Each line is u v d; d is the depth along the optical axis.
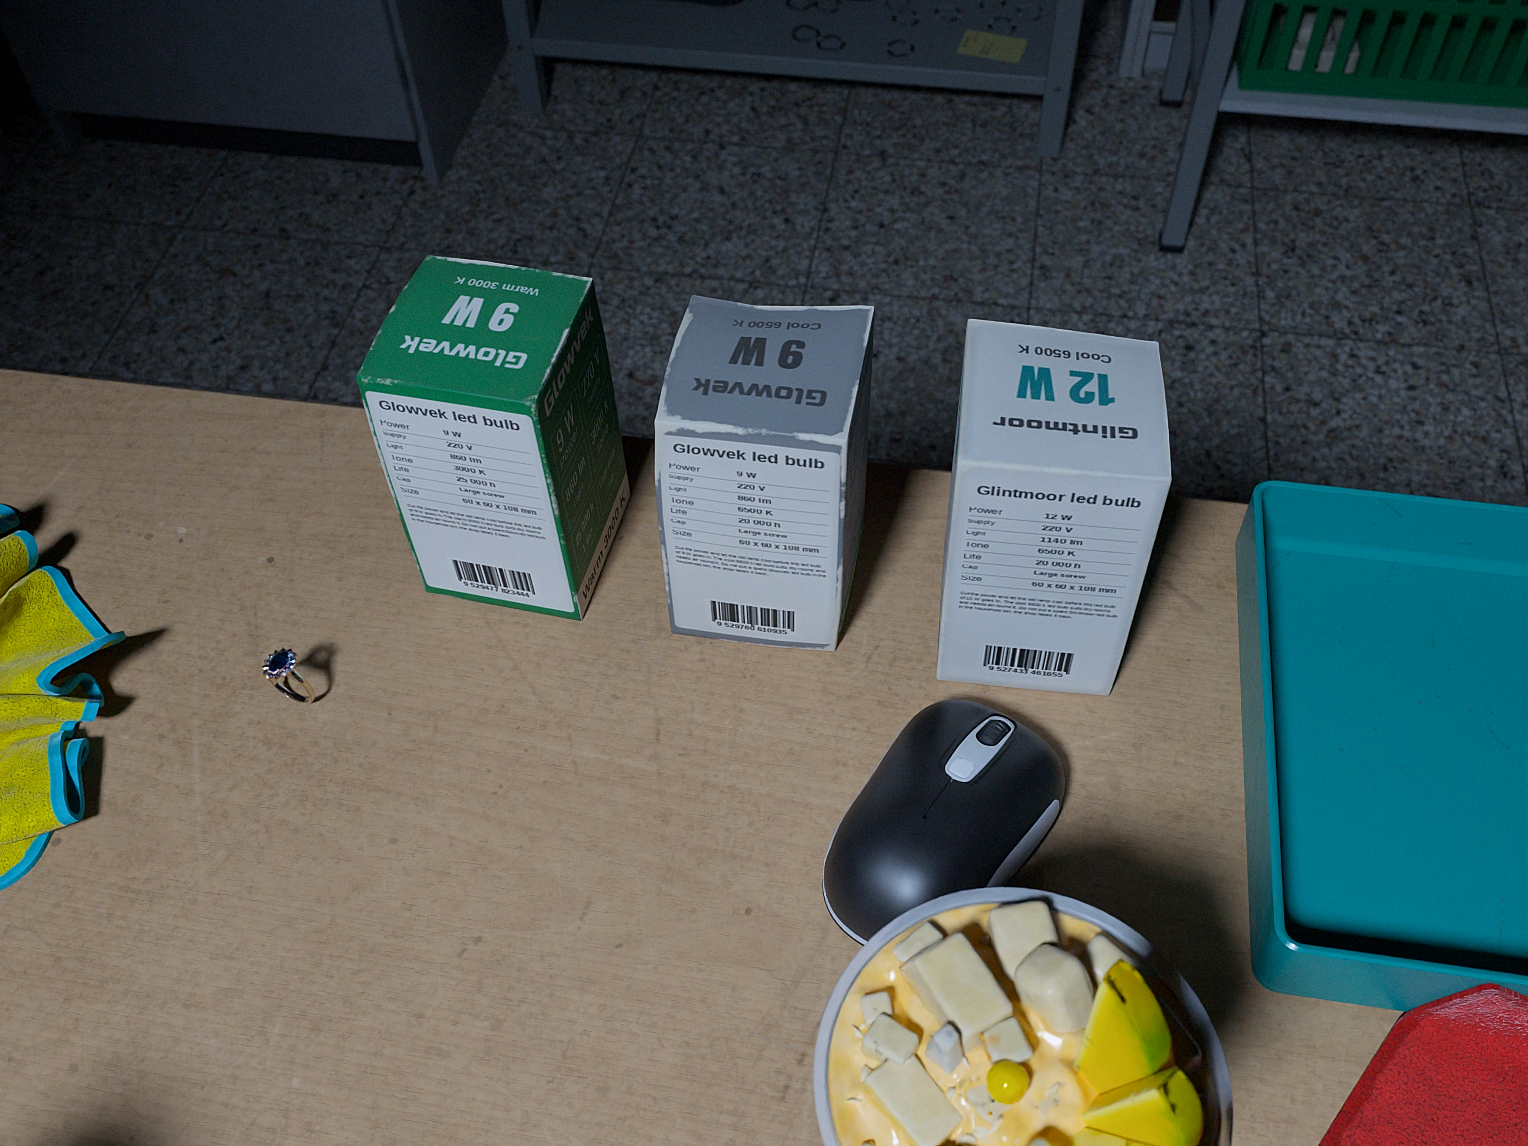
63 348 1.950
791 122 2.228
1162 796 0.511
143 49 2.020
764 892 0.492
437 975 0.476
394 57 1.963
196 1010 0.470
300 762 0.527
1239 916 0.483
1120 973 0.298
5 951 0.484
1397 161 2.140
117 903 0.494
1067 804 0.510
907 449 1.807
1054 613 0.501
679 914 0.488
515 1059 0.459
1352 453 1.788
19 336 1.966
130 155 2.210
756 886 0.493
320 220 2.105
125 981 0.477
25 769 0.511
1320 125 2.197
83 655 0.517
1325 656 0.543
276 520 0.598
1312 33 1.781
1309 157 2.150
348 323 1.969
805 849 0.501
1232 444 1.801
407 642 0.559
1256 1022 0.461
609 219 2.094
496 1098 0.451
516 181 2.152
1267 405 1.841
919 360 1.903
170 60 2.027
